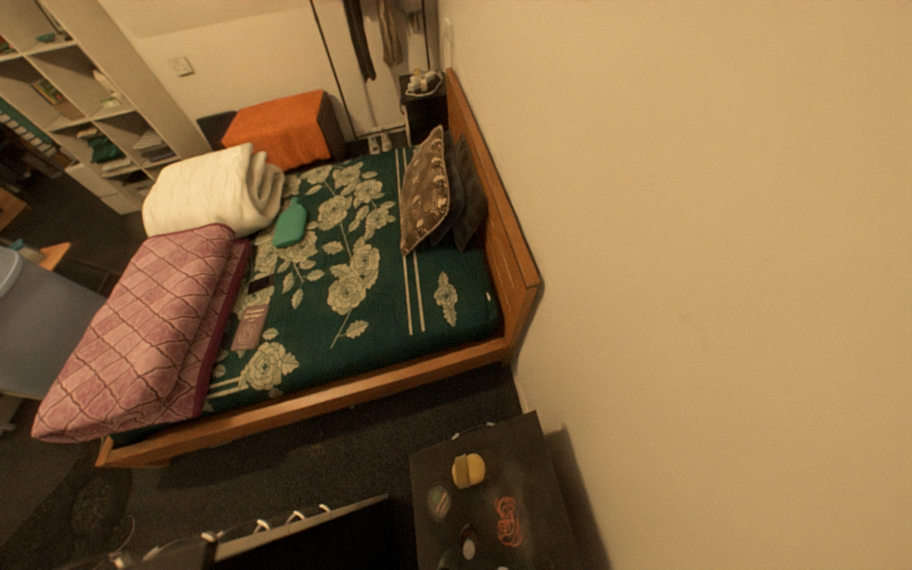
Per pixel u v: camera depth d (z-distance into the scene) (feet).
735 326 0.891
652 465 1.431
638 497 1.596
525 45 2.157
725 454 0.989
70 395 2.552
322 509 3.608
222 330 3.606
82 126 5.586
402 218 4.563
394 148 8.319
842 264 0.602
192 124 6.884
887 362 0.547
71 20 4.345
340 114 7.957
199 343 3.314
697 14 0.840
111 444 3.176
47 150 5.445
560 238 2.153
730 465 0.973
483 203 3.750
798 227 0.678
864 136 0.534
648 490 1.492
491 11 2.788
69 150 5.526
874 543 0.598
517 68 2.400
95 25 4.735
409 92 5.950
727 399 0.955
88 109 5.237
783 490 0.797
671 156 1.042
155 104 5.854
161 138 6.146
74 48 5.085
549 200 2.237
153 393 2.664
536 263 2.774
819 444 0.692
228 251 3.949
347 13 5.563
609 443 1.859
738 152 0.798
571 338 2.234
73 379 2.647
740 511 0.951
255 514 3.565
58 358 3.306
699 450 1.109
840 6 0.533
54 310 3.249
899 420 0.538
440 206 3.751
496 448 2.276
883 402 0.560
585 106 1.540
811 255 0.659
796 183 0.668
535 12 1.899
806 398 0.711
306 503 3.643
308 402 3.477
